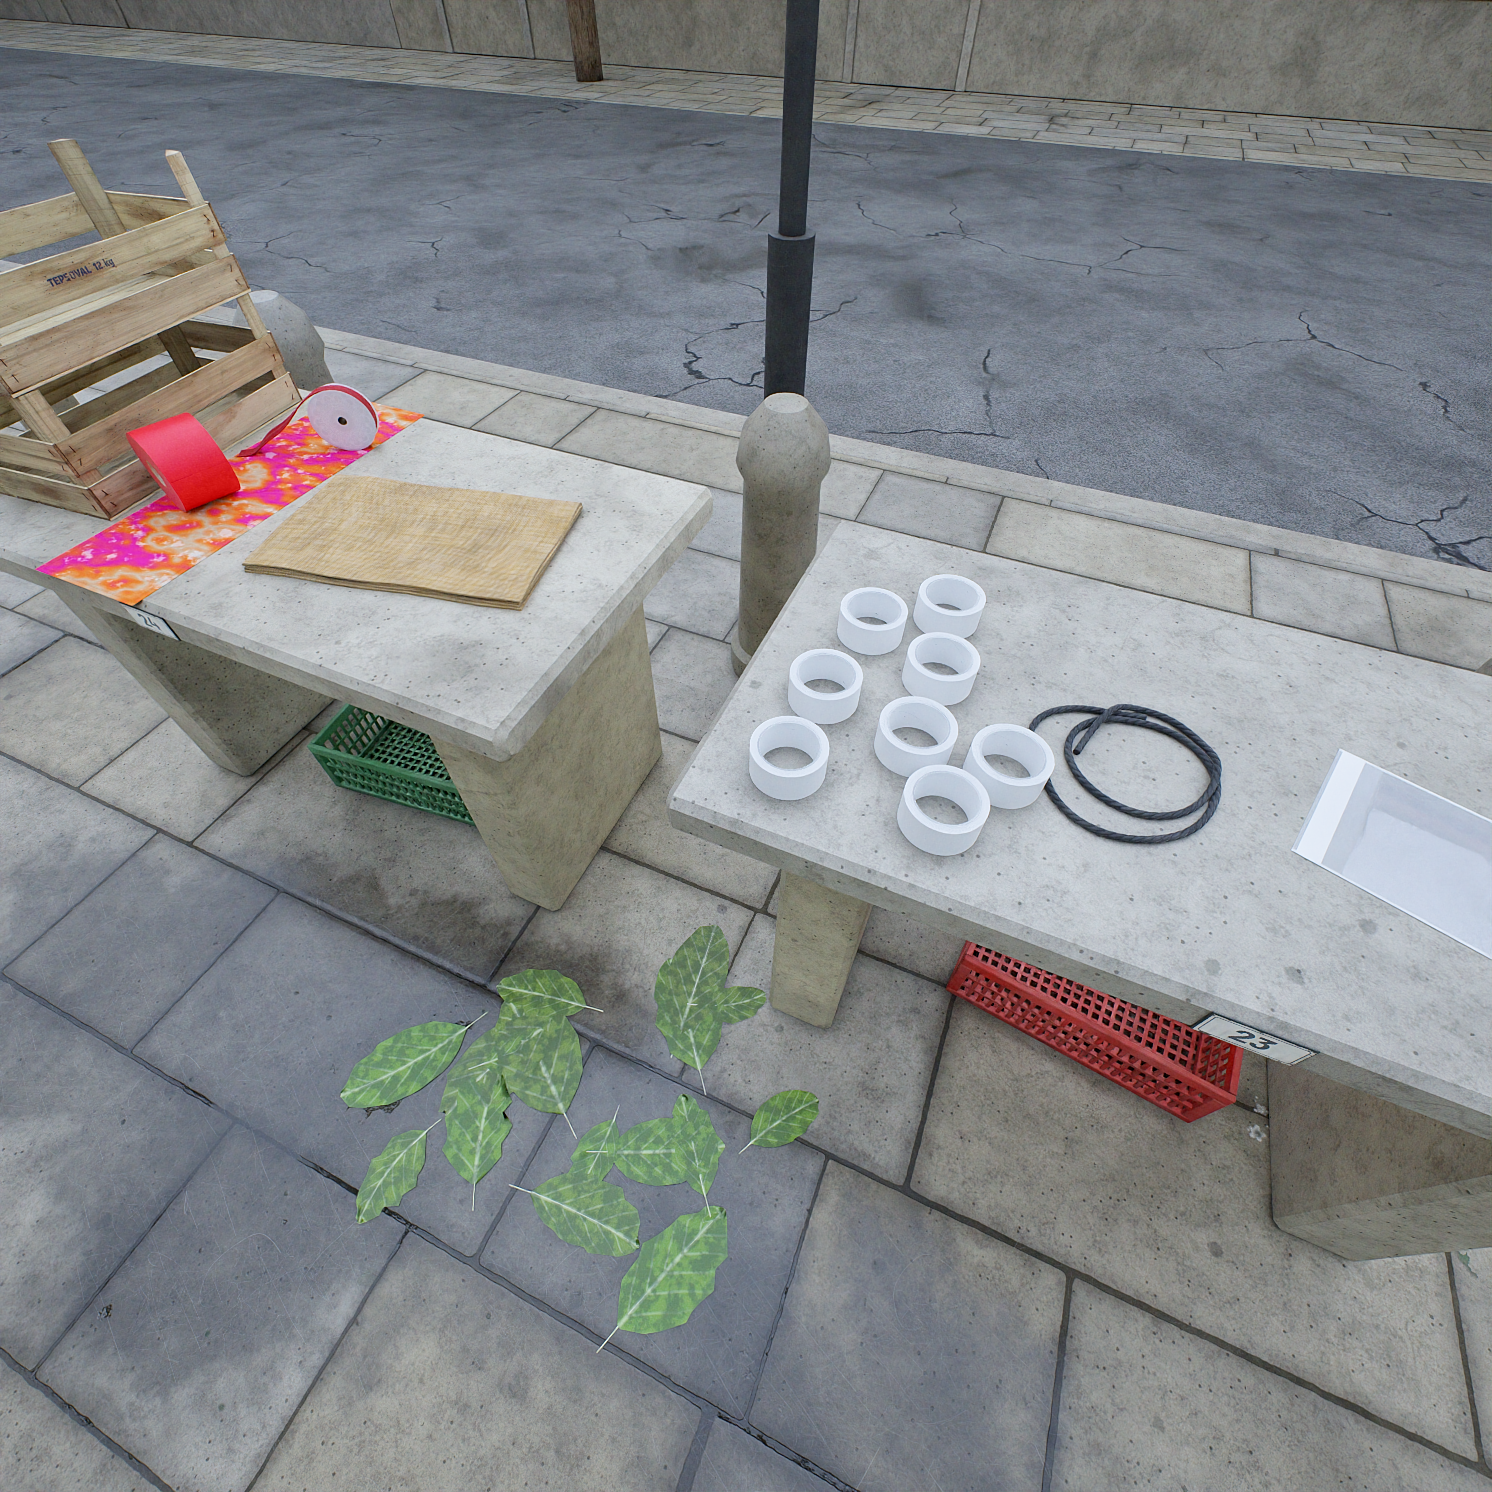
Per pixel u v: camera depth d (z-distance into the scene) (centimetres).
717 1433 110.1
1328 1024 71.8
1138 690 101.7
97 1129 136.9
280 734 194.9
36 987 154.5
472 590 113.3
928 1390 113.3
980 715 98.6
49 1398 112.5
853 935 113.0
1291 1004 73.1
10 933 162.5
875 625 103.2
